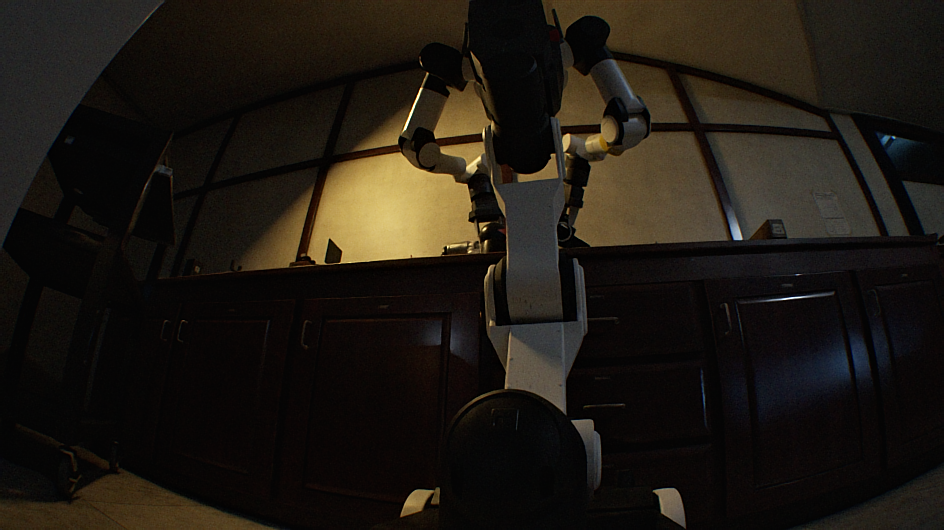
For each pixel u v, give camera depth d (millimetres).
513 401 360
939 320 675
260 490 1014
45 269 972
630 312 1013
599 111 2257
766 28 1675
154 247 2725
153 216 1182
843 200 1635
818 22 1422
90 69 324
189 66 2685
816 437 729
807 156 1807
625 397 926
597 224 1943
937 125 1466
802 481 696
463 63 1055
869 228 1521
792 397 797
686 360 930
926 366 649
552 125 828
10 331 1745
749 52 1897
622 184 2008
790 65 1783
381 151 2460
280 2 2273
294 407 1107
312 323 1214
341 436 1041
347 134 2650
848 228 1565
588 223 1956
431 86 1107
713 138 2006
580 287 743
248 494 1036
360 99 2801
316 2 2310
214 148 3066
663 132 2095
